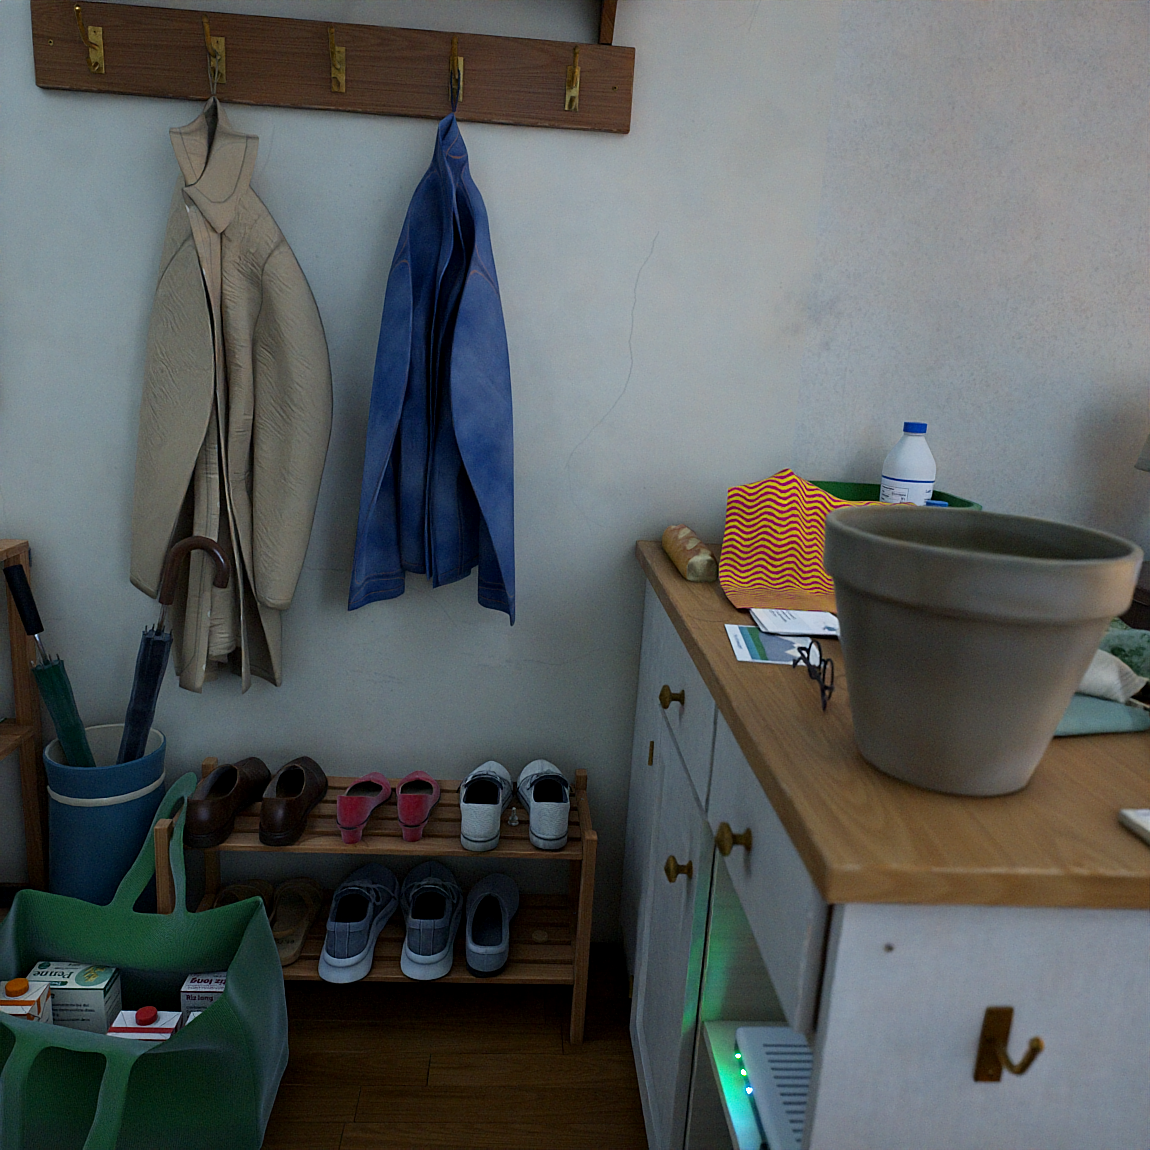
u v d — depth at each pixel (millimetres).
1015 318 1728
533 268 1661
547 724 1860
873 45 1609
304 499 1611
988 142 1655
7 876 1870
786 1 1585
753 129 1629
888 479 1670
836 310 1707
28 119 1563
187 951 1497
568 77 1573
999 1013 741
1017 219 1688
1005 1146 775
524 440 1730
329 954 1611
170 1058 1394
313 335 1574
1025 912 725
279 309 1556
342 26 1539
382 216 1628
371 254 1641
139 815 1672
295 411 1583
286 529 1613
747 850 915
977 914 723
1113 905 698
